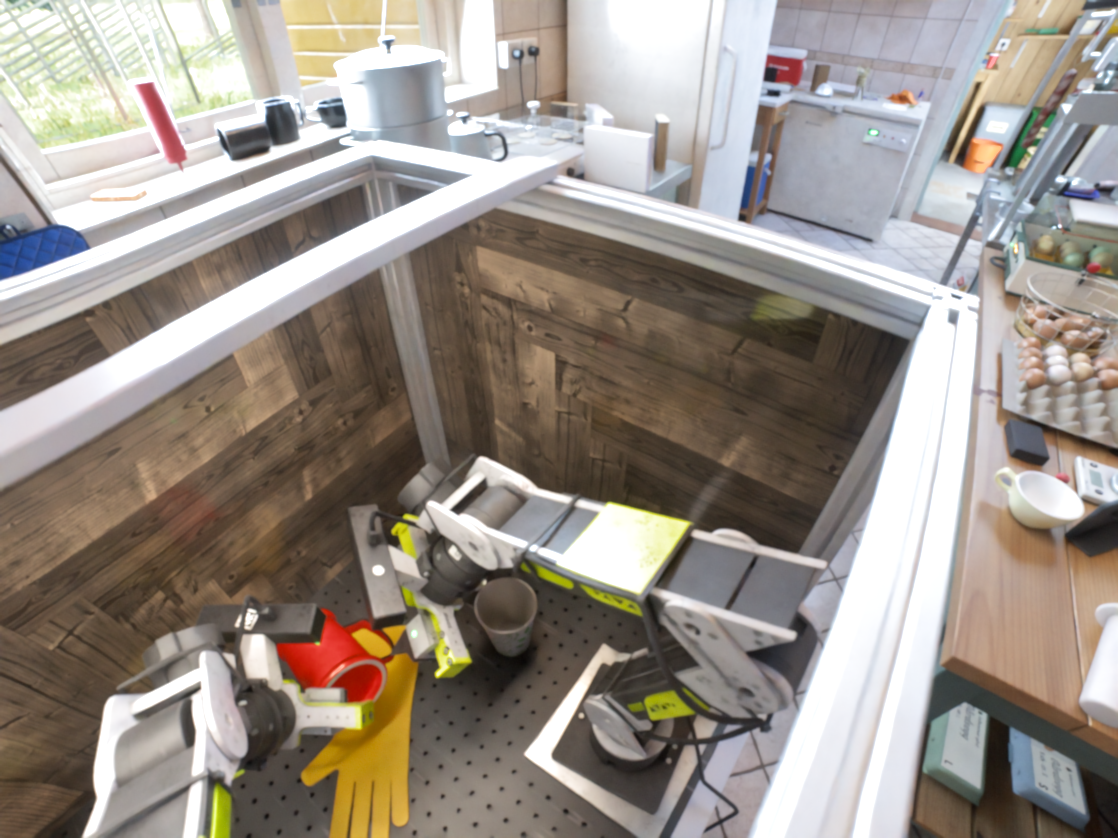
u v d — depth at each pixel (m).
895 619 0.172
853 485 0.430
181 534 0.558
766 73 3.381
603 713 0.526
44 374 0.393
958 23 3.009
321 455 0.702
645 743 0.541
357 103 1.161
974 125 5.154
